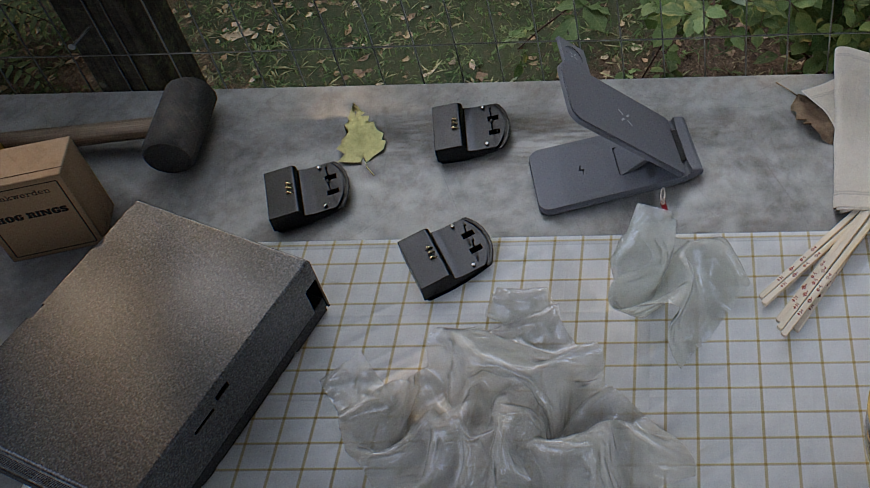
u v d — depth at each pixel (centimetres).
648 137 107.0
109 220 108.4
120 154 115.5
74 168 102.7
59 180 99.9
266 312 90.8
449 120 113.6
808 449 87.7
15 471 86.5
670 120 115.3
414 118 117.4
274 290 92.4
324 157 113.8
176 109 112.6
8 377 87.4
